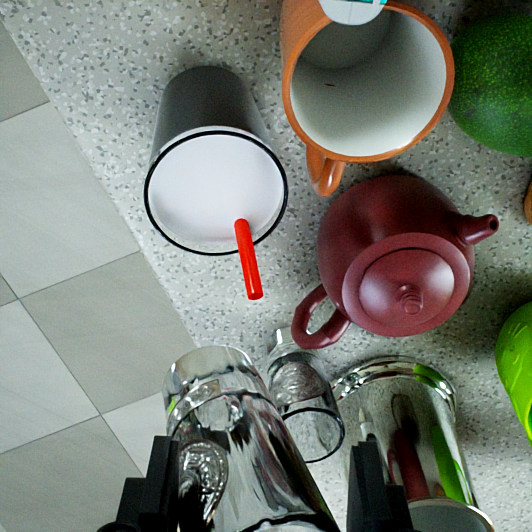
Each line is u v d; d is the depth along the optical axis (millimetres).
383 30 547
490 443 743
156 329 1795
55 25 536
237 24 544
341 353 682
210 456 293
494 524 793
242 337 667
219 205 499
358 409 669
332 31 545
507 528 797
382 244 559
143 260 1709
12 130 1552
